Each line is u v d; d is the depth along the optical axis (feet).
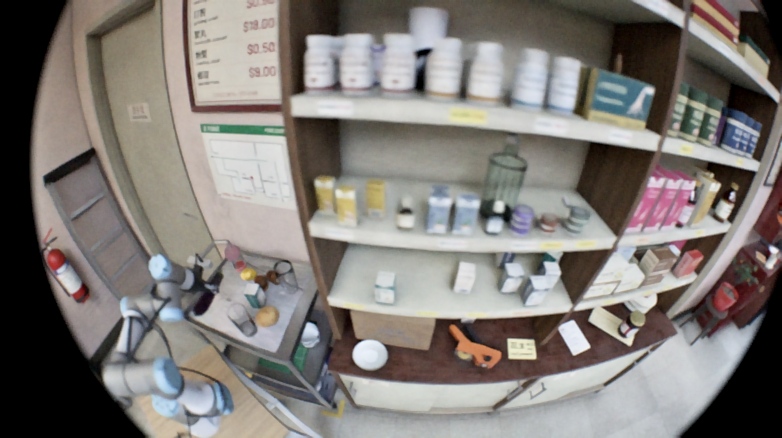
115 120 2.715
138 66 2.300
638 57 1.431
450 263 2.657
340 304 2.145
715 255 3.229
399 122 2.214
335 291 2.197
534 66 1.234
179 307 1.234
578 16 1.688
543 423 2.816
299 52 1.338
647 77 1.360
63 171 1.835
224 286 2.538
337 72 1.519
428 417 3.195
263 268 2.970
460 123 1.337
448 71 1.275
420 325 2.233
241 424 1.201
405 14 1.821
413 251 2.808
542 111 1.383
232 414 1.258
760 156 1.193
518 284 2.193
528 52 1.221
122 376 0.480
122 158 3.050
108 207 3.189
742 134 1.210
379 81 1.781
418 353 2.438
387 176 2.450
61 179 1.885
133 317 0.891
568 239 1.669
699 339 3.174
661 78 1.216
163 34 1.885
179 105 2.274
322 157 1.920
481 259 2.720
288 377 2.473
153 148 2.901
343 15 1.838
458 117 1.334
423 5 1.782
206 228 3.071
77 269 2.008
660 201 1.531
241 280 2.699
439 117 1.342
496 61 1.245
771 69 0.876
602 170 1.957
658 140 1.280
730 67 1.115
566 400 3.162
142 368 0.604
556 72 1.277
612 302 2.073
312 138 1.698
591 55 1.819
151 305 1.079
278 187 2.638
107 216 3.136
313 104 1.345
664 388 2.512
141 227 3.542
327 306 2.180
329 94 1.406
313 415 2.978
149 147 2.900
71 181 2.156
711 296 3.280
